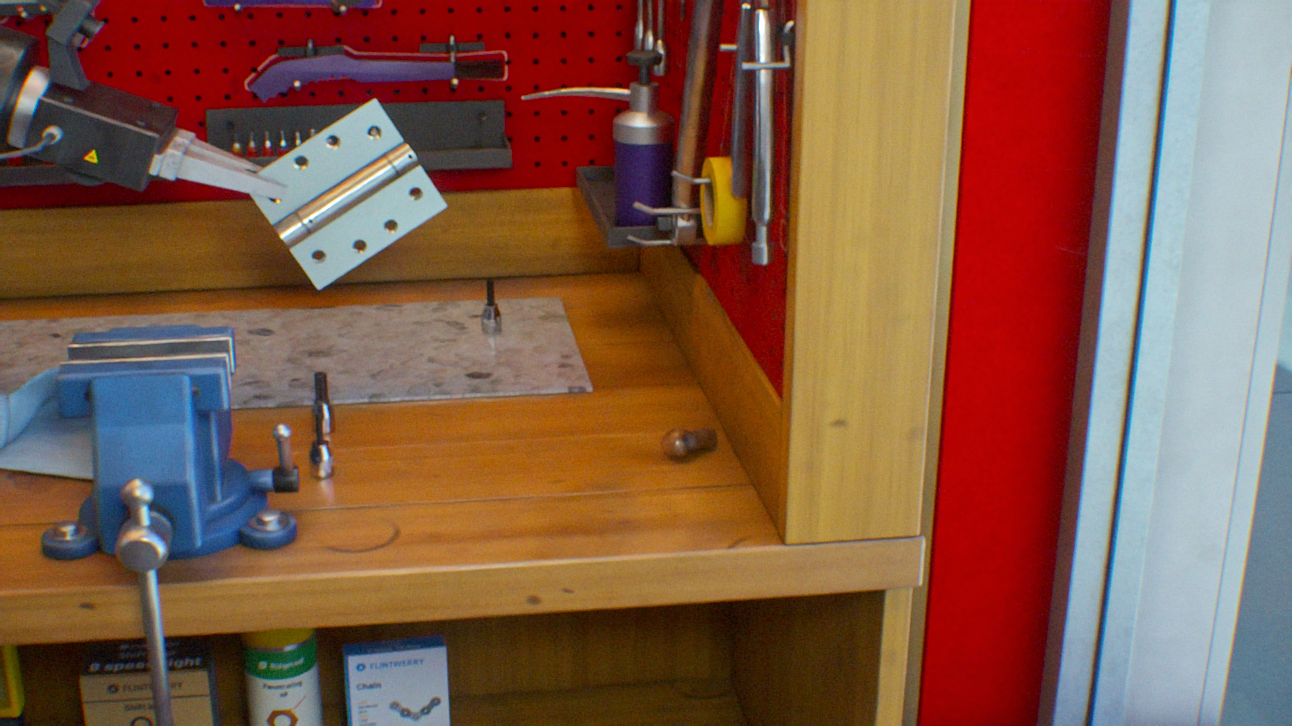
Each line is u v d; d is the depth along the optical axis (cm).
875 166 102.6
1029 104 121.4
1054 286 126.8
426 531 112.8
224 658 162.8
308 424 130.1
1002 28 119.1
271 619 107.4
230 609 106.8
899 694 118.8
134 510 97.6
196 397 102.0
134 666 148.2
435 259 163.2
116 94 122.3
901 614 116.4
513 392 135.7
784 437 109.4
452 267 163.8
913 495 111.0
